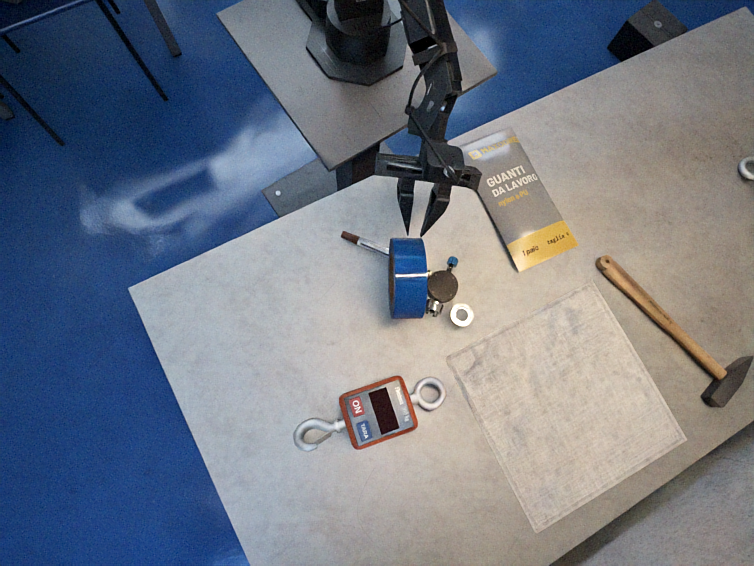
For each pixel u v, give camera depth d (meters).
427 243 0.808
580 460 0.739
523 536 0.705
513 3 2.089
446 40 0.553
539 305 0.798
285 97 0.885
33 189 1.689
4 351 1.545
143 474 1.491
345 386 0.737
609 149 0.888
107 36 1.871
